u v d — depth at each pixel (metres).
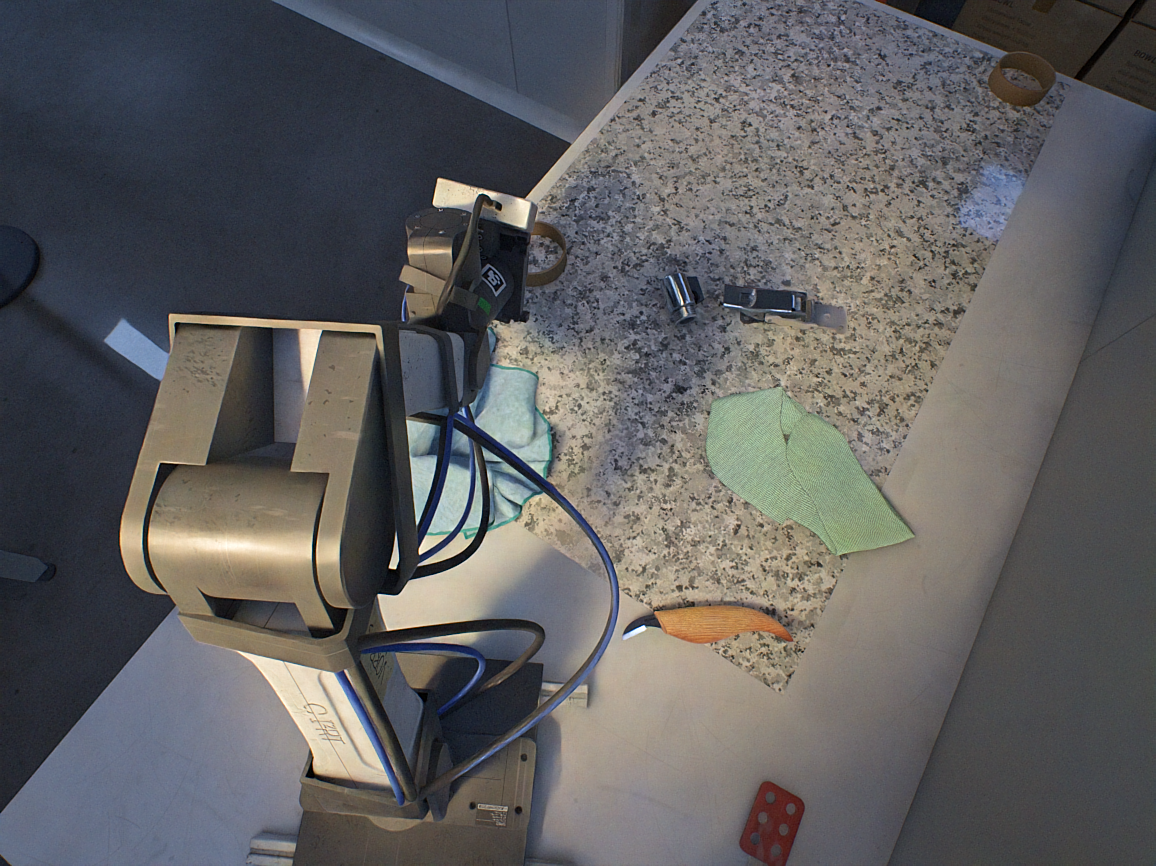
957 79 0.893
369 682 0.277
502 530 0.644
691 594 0.618
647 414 0.692
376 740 0.300
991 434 0.684
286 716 0.577
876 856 0.534
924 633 0.604
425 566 0.326
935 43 0.922
